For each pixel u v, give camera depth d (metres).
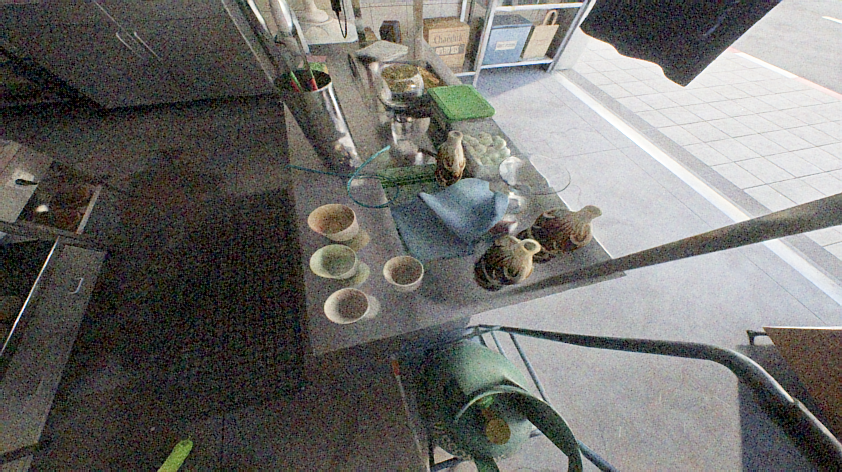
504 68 2.476
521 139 1.863
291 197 1.493
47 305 0.977
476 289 0.380
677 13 0.221
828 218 0.182
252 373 0.993
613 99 2.213
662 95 2.279
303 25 1.109
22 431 0.824
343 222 0.436
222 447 0.869
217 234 1.338
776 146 1.910
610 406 0.967
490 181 0.507
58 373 0.937
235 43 1.549
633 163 1.752
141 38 1.423
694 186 1.640
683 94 2.299
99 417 0.904
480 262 0.406
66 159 1.611
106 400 0.932
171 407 0.923
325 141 0.558
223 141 1.752
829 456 0.203
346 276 0.361
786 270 1.319
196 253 1.269
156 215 1.393
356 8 0.745
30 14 1.239
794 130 2.034
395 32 0.811
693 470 0.872
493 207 0.420
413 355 0.958
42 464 0.833
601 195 1.575
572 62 2.453
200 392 0.950
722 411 0.969
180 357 1.012
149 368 0.992
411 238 0.405
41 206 1.211
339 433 0.899
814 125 2.082
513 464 0.867
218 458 0.853
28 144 1.678
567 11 2.139
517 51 2.182
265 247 1.303
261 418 0.916
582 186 1.614
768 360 1.075
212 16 1.404
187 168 1.599
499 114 2.034
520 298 0.375
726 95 2.314
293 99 0.450
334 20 1.153
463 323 1.122
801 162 1.812
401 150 0.551
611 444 0.904
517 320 1.136
